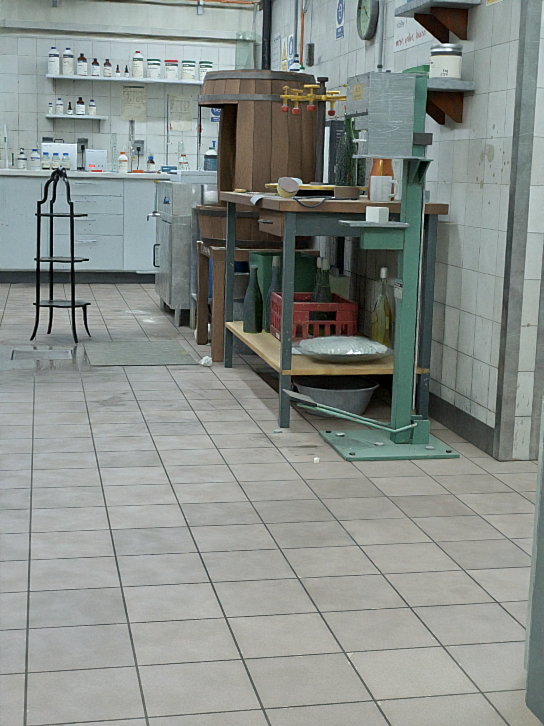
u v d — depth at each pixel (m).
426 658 2.186
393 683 2.074
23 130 9.296
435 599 2.493
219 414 4.325
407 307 3.788
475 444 3.917
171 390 4.770
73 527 2.922
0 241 8.794
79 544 2.792
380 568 2.680
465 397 4.016
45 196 5.943
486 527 3.016
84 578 2.562
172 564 2.667
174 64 9.304
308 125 5.445
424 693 2.038
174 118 9.524
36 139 9.330
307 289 5.077
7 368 5.179
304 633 2.290
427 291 4.141
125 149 9.493
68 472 3.445
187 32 9.391
